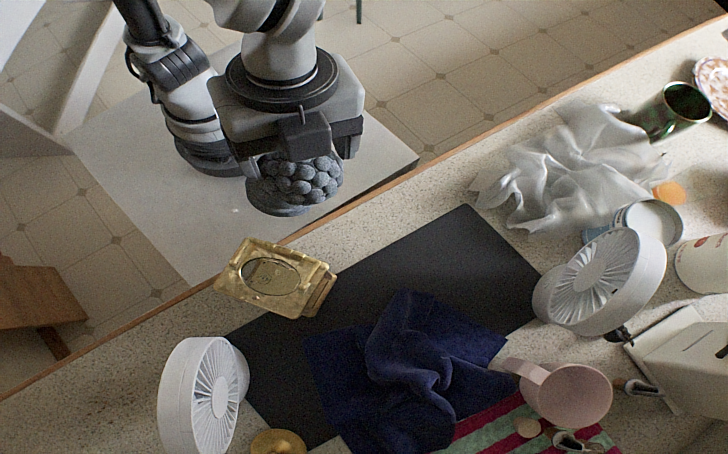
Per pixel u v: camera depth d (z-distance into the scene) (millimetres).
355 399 475
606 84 599
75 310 1367
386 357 448
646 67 609
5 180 1540
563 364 430
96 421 483
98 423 482
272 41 197
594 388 442
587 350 503
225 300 521
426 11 1729
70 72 1665
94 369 499
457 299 518
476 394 451
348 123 286
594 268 390
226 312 517
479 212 548
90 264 1455
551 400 478
